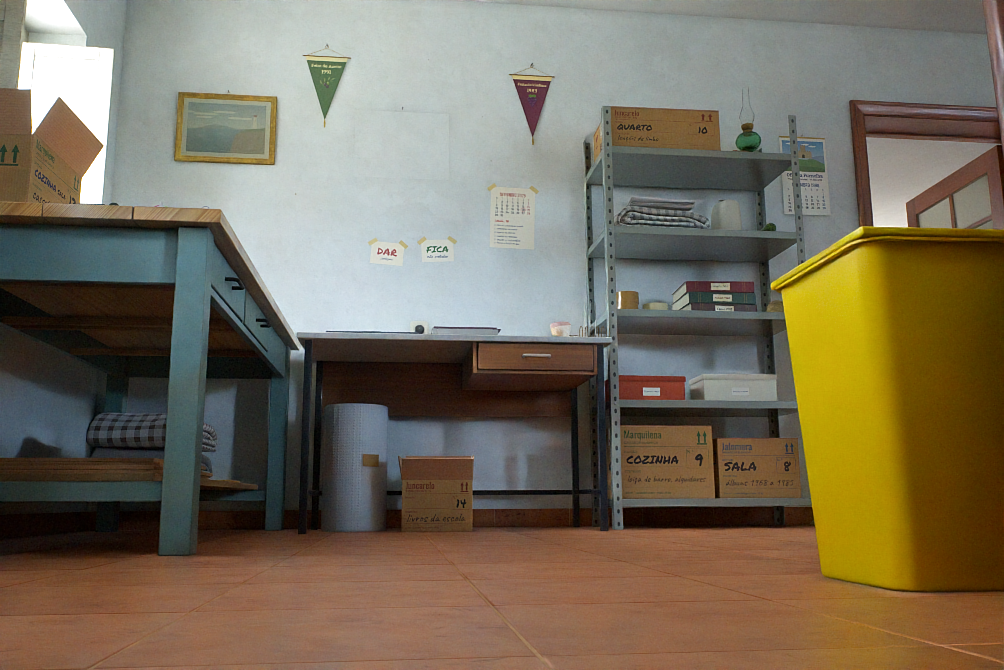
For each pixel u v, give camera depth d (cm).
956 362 114.9
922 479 112.5
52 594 114.6
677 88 431.9
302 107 406.4
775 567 152.8
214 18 408.9
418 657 67.3
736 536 278.1
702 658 66.1
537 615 91.2
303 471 319.0
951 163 637.0
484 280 402.3
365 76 413.0
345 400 376.9
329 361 379.0
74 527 346.5
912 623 83.9
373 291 395.0
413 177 407.0
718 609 95.4
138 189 390.2
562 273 407.5
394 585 124.5
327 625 84.7
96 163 333.8
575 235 411.6
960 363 114.9
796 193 382.1
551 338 336.1
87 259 205.9
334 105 408.5
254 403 379.8
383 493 348.7
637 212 378.8
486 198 409.5
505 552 201.0
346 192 401.7
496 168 412.8
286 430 367.0
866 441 117.7
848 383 121.9
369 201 402.3
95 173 333.1
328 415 350.0
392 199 403.8
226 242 221.4
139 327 263.6
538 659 66.1
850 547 123.4
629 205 380.2
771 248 393.1
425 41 419.9
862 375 118.0
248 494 359.3
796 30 446.0
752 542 239.9
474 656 67.6
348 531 337.9
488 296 401.2
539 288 404.8
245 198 395.4
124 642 75.4
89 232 207.1
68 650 71.4
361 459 343.2
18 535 294.6
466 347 346.7
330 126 406.4
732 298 378.2
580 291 407.0
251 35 409.6
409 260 399.6
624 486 354.7
